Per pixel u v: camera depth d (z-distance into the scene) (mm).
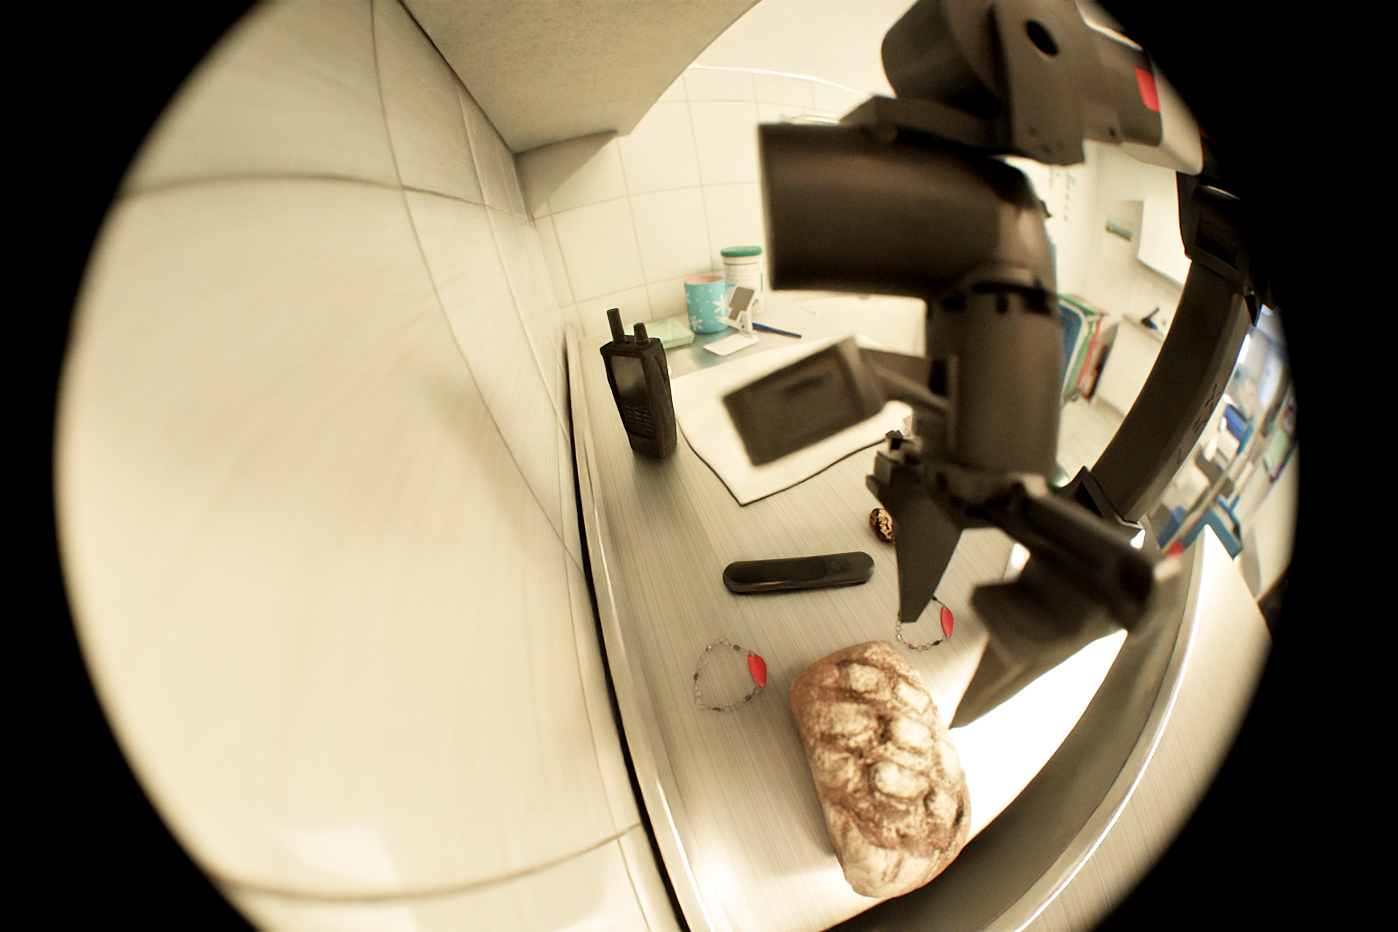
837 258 81
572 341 727
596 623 264
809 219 74
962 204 58
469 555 112
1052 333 60
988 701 74
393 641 58
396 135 79
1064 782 76
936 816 80
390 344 88
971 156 53
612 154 634
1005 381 71
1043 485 68
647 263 842
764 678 244
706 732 219
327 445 54
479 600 107
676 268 871
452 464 119
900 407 470
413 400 99
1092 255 1211
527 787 76
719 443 468
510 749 81
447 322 139
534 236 617
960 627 229
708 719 227
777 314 836
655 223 778
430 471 101
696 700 238
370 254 75
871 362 101
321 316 53
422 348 111
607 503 423
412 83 79
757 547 343
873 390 86
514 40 124
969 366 80
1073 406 1607
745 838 150
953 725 79
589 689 181
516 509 178
